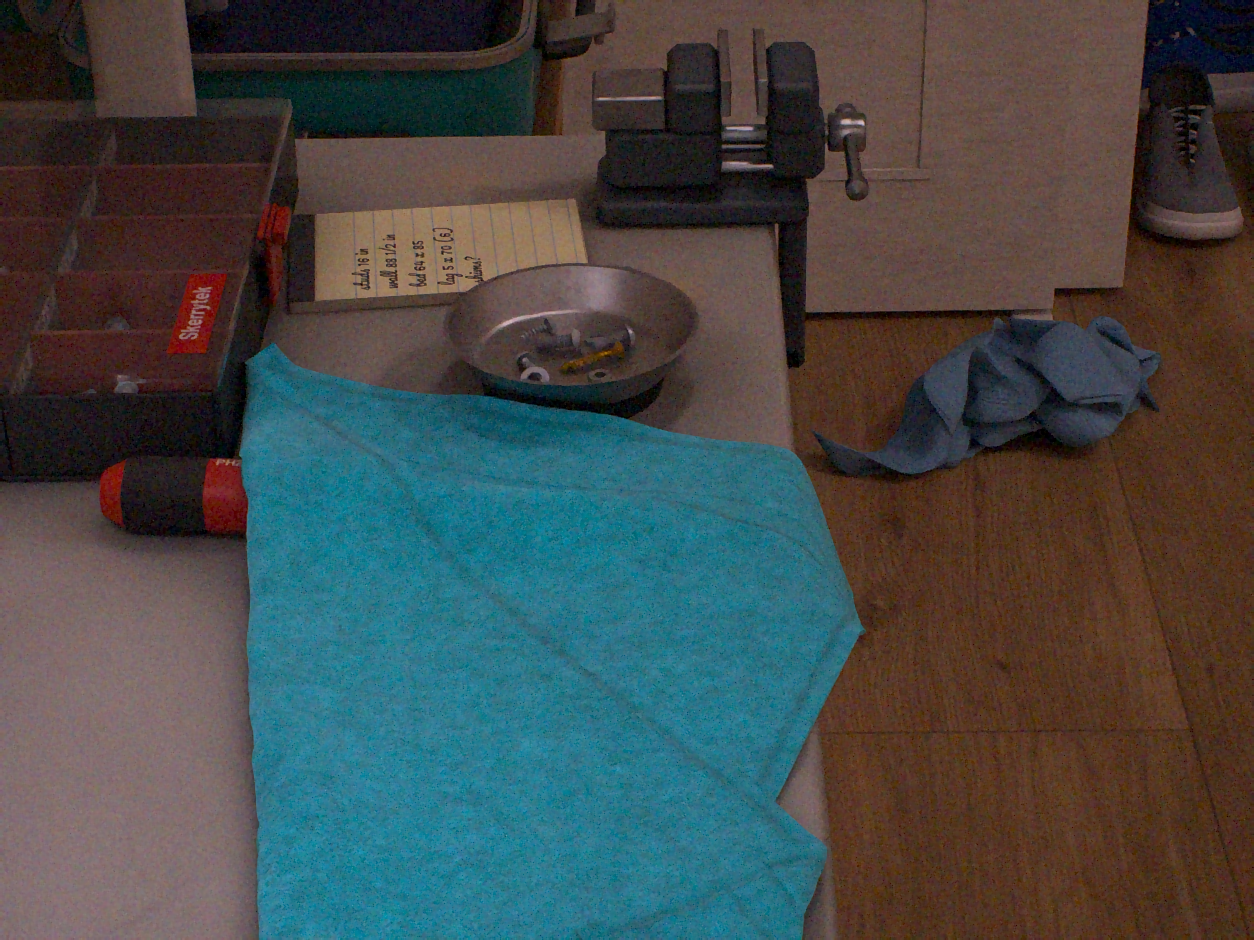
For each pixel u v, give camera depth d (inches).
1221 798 83.40
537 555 42.08
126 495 42.61
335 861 35.62
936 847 81.66
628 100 51.27
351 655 40.00
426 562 41.95
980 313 109.97
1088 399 99.07
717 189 52.30
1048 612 91.98
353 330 48.94
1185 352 106.93
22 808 37.49
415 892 35.43
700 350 48.07
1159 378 105.24
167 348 45.78
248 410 45.17
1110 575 93.80
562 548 42.15
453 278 50.04
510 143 55.56
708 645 40.24
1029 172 105.99
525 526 42.30
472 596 41.29
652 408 46.38
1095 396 99.10
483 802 37.05
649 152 51.68
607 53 103.51
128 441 44.24
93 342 45.73
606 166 52.09
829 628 40.52
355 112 78.37
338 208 53.16
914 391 100.35
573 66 103.80
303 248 51.14
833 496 98.45
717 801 36.98
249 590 41.92
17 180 51.27
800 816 37.01
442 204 53.22
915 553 95.19
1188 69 121.16
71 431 44.15
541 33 80.88
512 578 41.80
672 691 39.29
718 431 45.70
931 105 104.45
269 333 48.90
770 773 37.63
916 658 89.87
